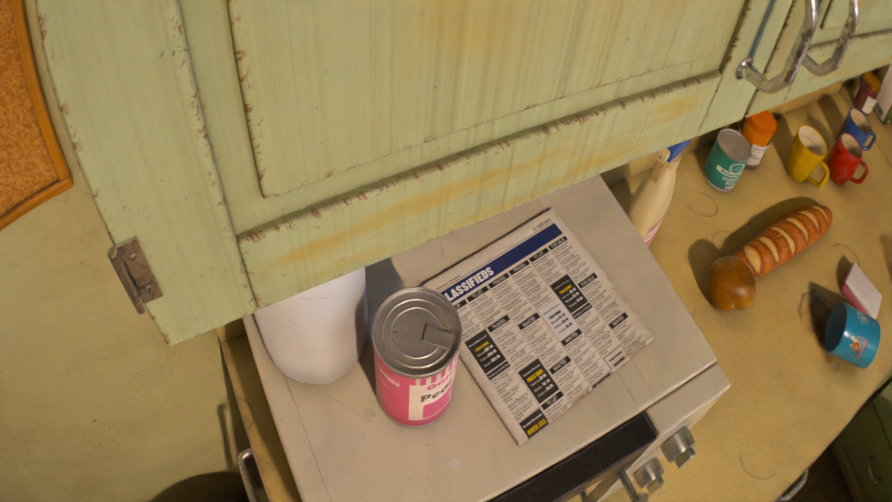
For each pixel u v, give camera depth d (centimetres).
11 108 43.4
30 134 47.5
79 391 81.1
